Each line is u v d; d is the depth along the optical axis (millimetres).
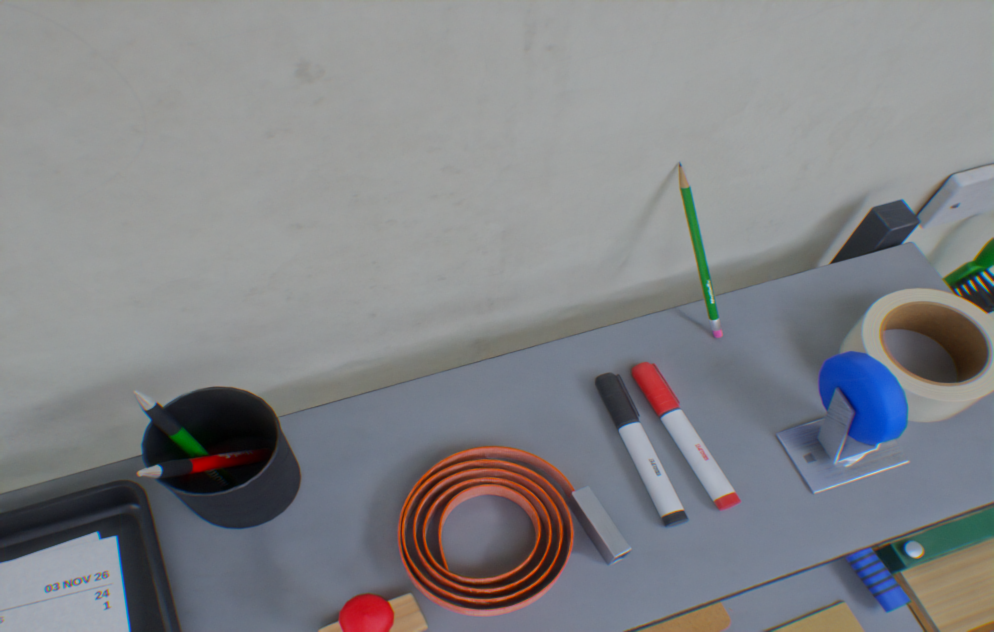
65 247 510
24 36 378
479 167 573
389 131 512
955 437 704
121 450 776
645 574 639
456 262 674
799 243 860
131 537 633
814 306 761
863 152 732
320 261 611
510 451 661
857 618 1054
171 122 450
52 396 655
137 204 497
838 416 646
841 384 637
